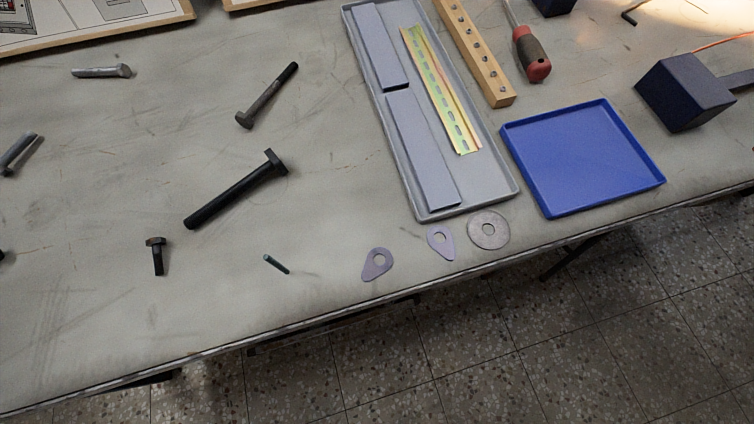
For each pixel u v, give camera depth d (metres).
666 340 1.075
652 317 1.104
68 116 0.455
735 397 1.007
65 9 0.482
